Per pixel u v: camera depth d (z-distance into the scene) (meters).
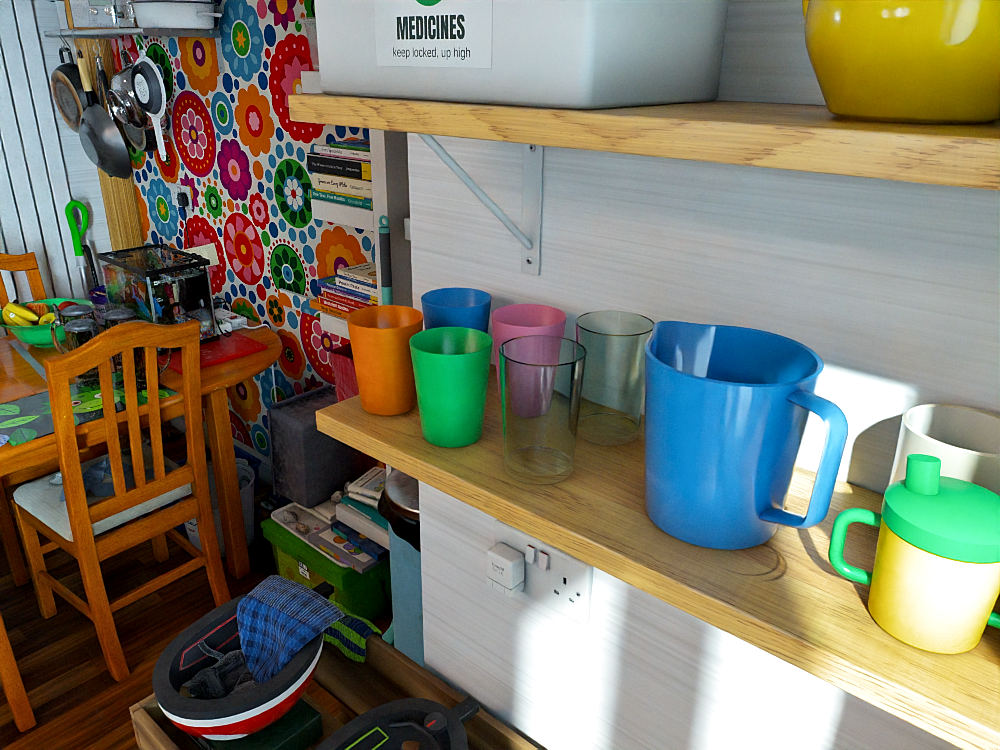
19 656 2.241
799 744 0.764
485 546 1.005
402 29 0.572
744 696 0.792
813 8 0.427
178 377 2.275
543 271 0.810
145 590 2.203
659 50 0.535
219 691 1.078
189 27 2.374
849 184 0.587
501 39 0.516
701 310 0.700
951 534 0.431
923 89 0.395
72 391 2.171
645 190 0.704
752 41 0.605
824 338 0.633
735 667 0.789
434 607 1.123
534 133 0.499
